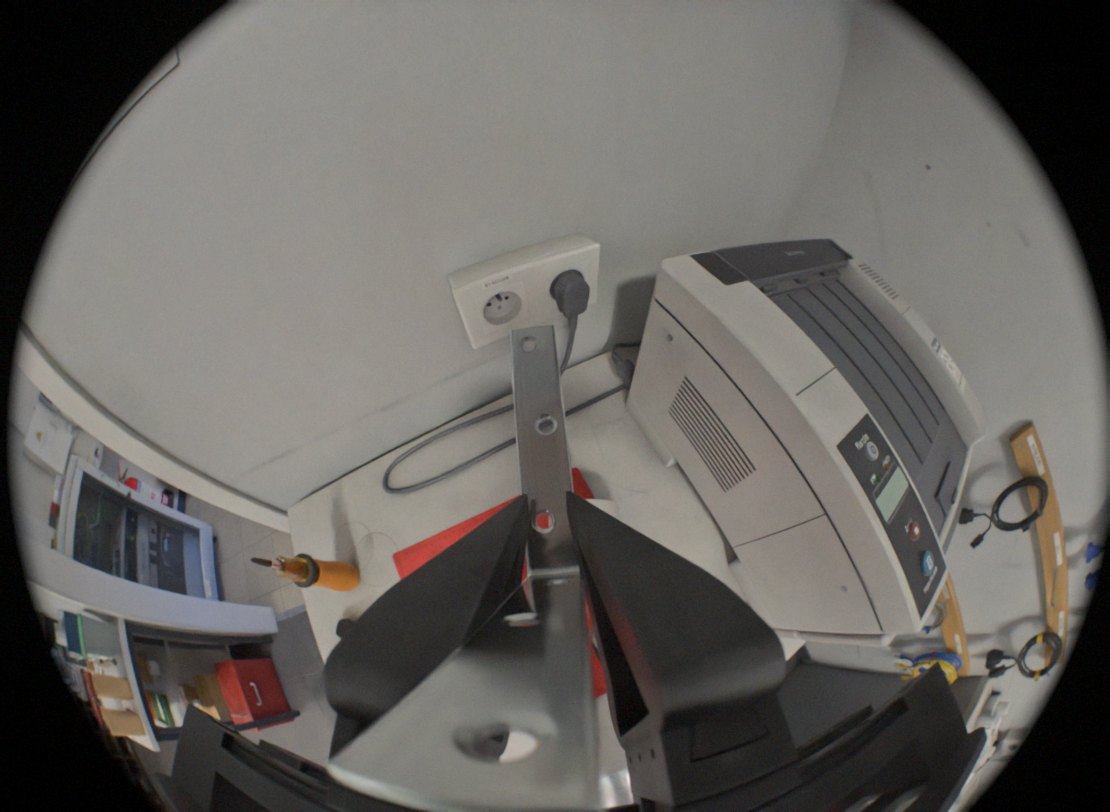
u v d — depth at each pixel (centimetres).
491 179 20.7
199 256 10.5
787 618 23.1
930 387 19.4
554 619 5.0
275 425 28.1
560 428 11.7
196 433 20.4
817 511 16.9
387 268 23.1
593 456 39.4
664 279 22.3
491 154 18.6
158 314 10.1
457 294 25.4
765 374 17.5
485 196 21.9
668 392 30.0
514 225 25.7
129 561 41.4
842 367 20.4
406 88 10.7
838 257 25.2
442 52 9.1
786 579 22.1
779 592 23.5
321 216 15.8
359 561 33.7
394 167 15.9
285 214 13.7
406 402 38.3
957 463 16.2
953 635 21.8
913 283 24.8
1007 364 11.9
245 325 17.9
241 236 12.3
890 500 12.6
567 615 5.2
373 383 32.8
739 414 21.6
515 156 19.6
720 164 26.4
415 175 17.4
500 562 6.4
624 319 46.1
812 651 79.6
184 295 11.4
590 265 29.5
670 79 15.4
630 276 38.7
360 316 25.3
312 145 10.7
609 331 47.0
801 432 16.4
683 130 21.3
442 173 18.3
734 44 10.7
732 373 20.5
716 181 28.8
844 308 24.3
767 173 29.0
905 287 26.6
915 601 9.5
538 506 11.0
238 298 15.8
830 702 52.3
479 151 18.0
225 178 7.9
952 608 24.0
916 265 22.6
